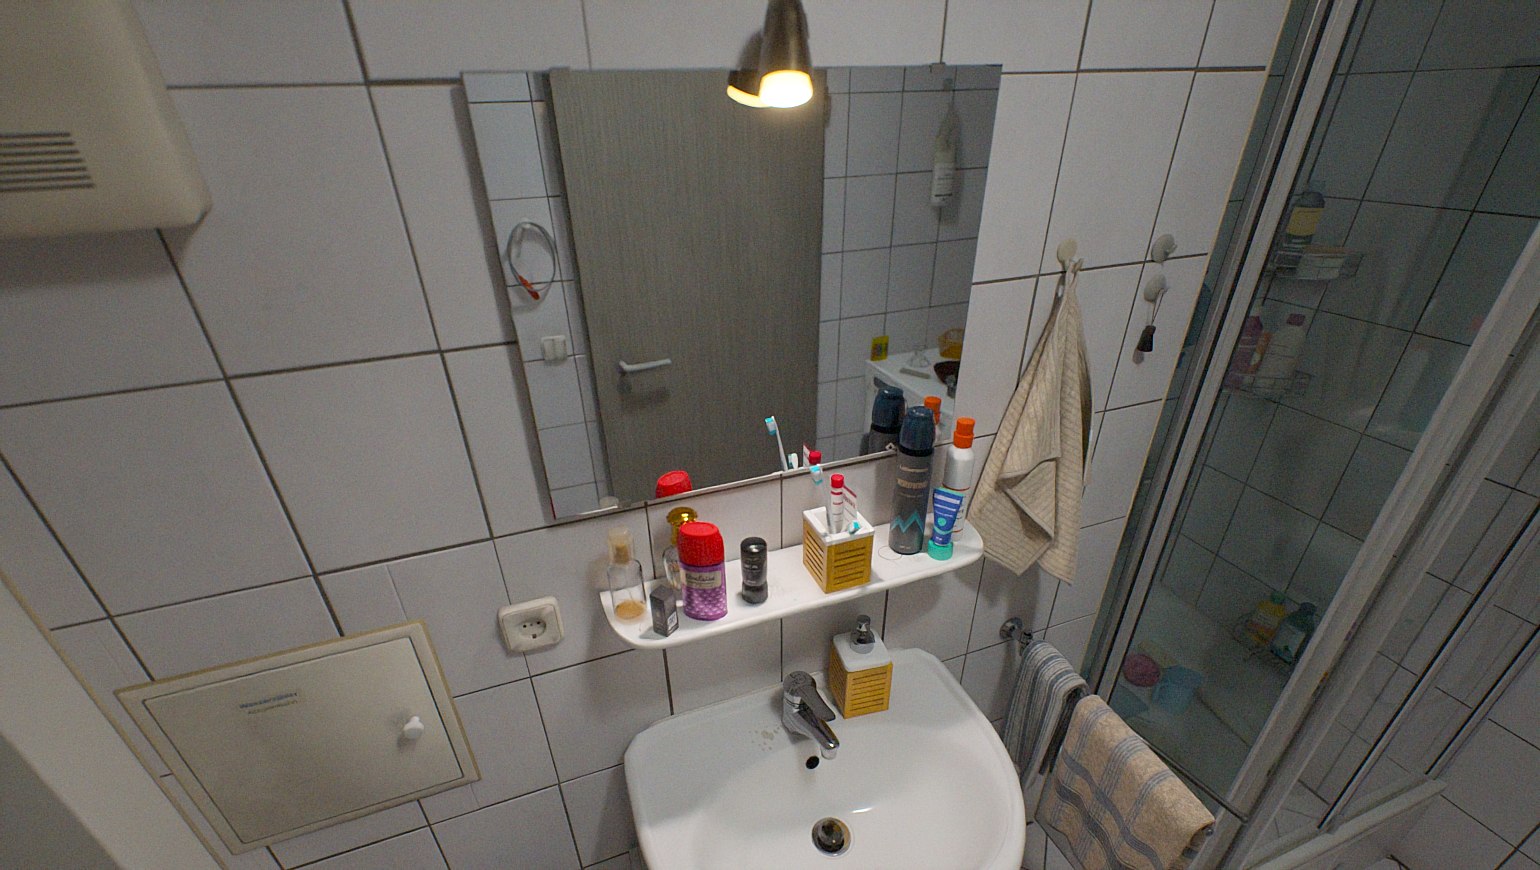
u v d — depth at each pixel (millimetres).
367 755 922
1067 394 997
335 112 590
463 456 776
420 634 863
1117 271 991
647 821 957
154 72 529
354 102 591
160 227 547
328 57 571
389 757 937
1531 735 1387
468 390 743
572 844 1173
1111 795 1084
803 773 1091
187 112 556
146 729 794
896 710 1131
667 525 924
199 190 566
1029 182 868
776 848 1047
